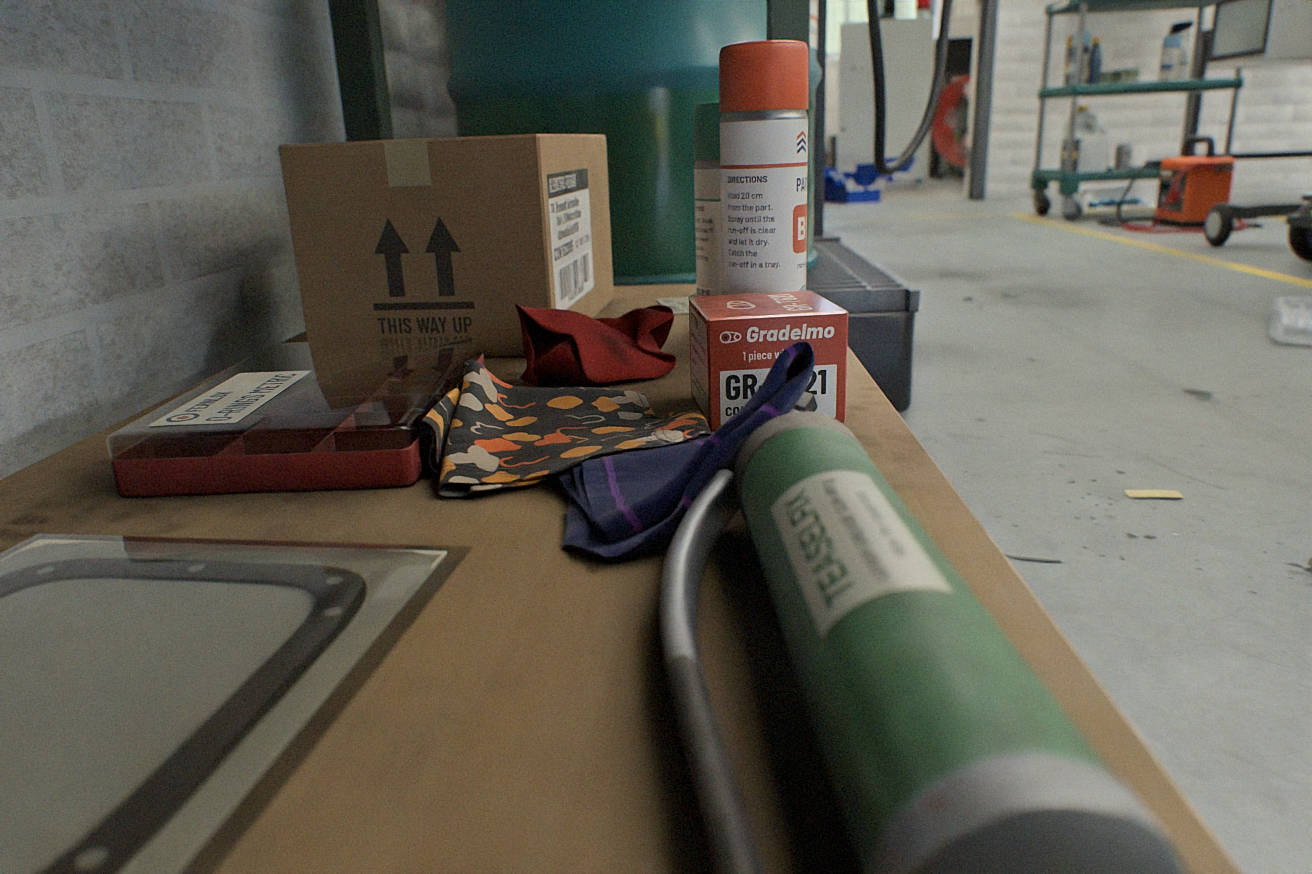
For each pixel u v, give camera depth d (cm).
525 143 73.3
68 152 69.8
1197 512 92.2
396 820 24.9
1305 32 253.1
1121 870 16.3
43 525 46.2
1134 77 364.1
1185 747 57.6
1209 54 282.1
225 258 92.6
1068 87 364.7
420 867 23.2
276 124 104.7
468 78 131.2
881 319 125.0
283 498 48.6
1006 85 488.5
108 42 74.8
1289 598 75.0
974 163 507.9
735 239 69.4
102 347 73.3
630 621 34.7
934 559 26.5
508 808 25.1
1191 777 55.0
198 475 49.0
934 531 41.5
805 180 68.9
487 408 57.4
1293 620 71.7
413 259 77.3
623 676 31.1
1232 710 61.1
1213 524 89.3
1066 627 72.0
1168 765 56.1
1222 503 94.1
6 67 63.8
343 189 76.3
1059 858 16.2
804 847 23.3
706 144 76.9
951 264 269.3
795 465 34.4
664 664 31.8
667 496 40.9
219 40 92.5
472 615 35.6
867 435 55.0
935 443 115.6
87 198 72.0
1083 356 156.1
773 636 33.3
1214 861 22.4
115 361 74.8
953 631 22.1
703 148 77.2
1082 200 427.6
